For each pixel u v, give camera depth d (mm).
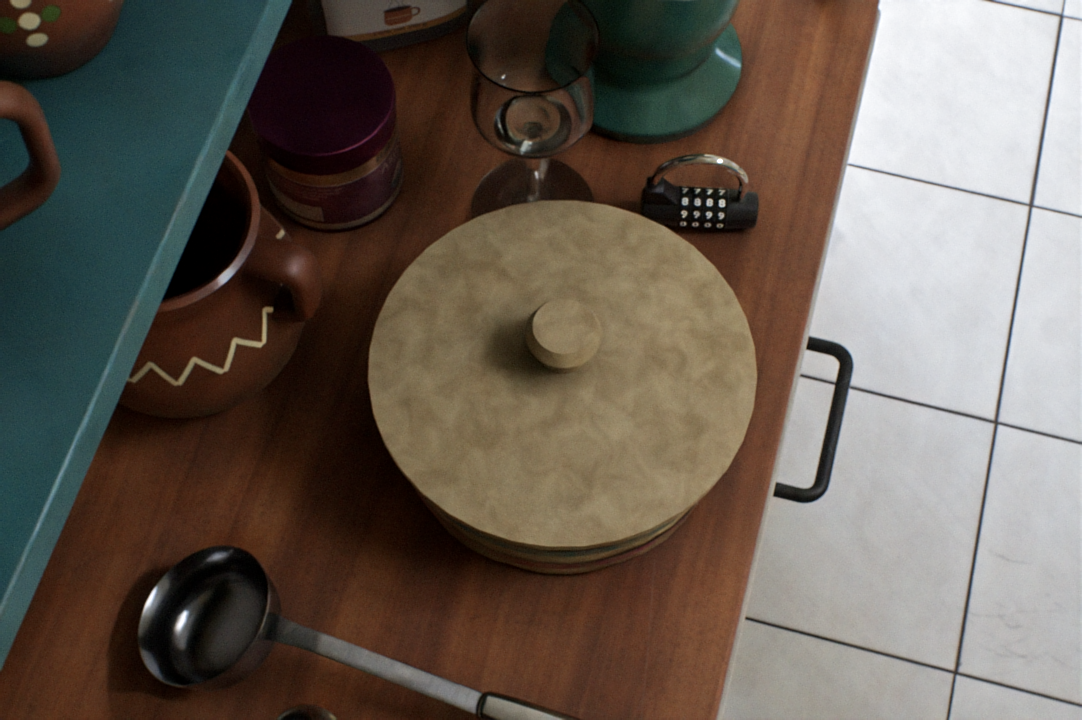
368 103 926
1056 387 1924
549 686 861
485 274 873
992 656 1775
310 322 960
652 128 1005
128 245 564
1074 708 1750
